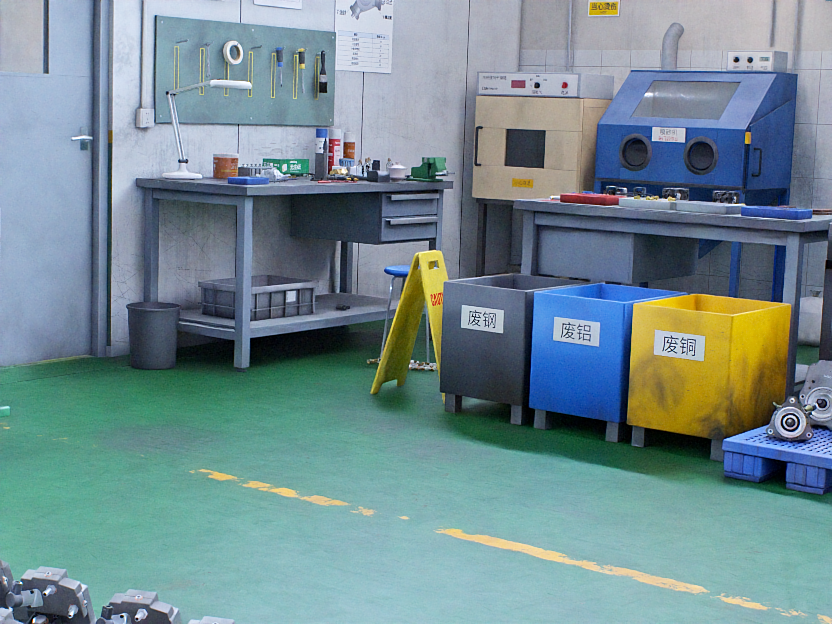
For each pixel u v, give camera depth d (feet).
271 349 24.868
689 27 29.232
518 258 32.054
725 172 26.643
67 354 23.255
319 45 26.584
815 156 27.920
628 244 20.479
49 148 22.564
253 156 25.654
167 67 23.822
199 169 24.689
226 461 16.996
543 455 17.846
